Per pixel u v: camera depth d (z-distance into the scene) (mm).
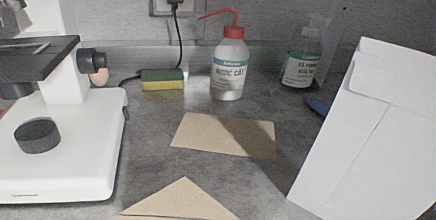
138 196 307
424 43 752
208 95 548
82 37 624
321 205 277
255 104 520
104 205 293
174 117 466
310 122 468
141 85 580
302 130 444
